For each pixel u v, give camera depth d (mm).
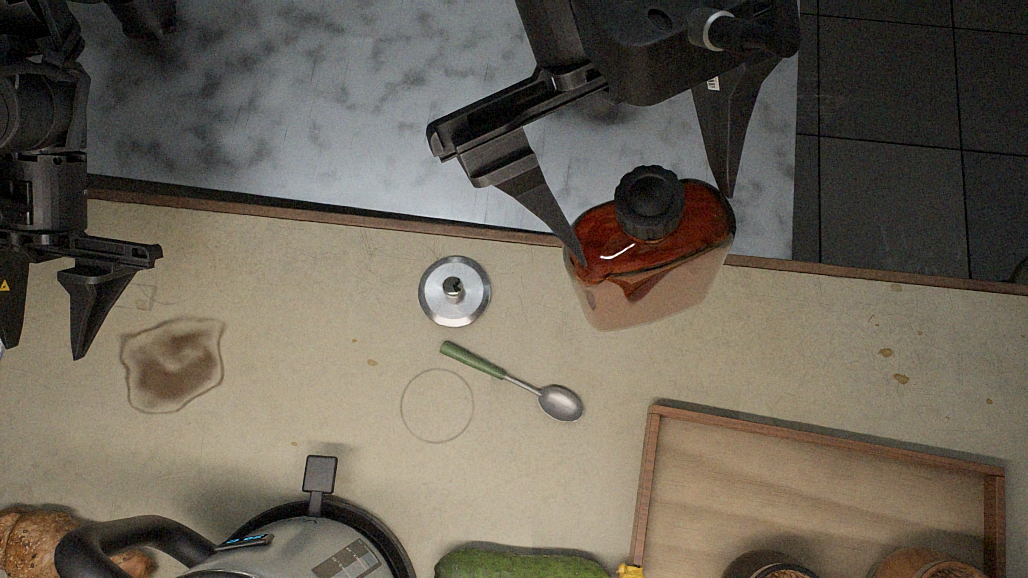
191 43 771
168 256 666
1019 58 1746
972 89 1723
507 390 633
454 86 757
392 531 601
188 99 753
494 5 784
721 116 333
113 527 458
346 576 475
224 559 420
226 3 785
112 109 750
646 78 219
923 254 1611
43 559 552
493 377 636
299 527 521
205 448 619
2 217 451
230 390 633
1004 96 1718
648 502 586
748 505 602
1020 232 1625
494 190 725
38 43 472
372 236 672
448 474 614
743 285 659
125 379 635
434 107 750
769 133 742
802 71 1737
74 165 501
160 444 620
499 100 310
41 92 445
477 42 771
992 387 634
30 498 608
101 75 760
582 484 611
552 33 286
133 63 764
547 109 315
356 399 631
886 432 623
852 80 1730
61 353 642
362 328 648
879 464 611
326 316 651
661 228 317
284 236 672
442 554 596
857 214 1636
